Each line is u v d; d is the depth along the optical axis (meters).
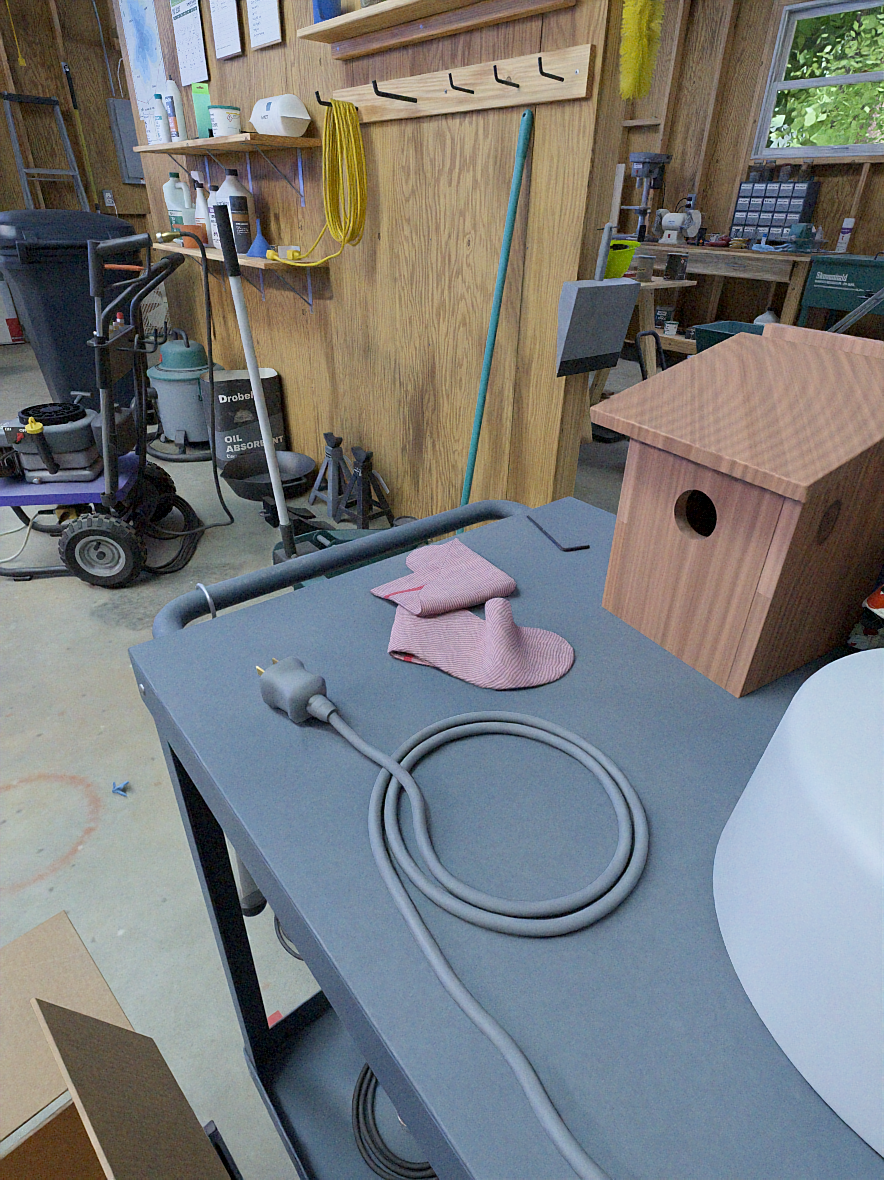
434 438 2.218
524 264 1.688
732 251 4.383
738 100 4.703
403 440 2.366
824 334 0.465
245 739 0.406
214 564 2.230
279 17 2.125
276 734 0.411
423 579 0.577
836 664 0.307
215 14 2.409
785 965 0.255
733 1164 0.231
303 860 0.333
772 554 0.402
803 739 0.265
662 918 0.311
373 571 0.595
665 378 0.474
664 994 0.281
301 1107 0.795
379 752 0.383
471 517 0.764
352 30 1.797
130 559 2.013
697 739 0.417
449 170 1.788
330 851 0.338
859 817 0.229
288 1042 0.855
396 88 1.820
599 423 0.462
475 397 1.993
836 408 0.394
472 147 1.701
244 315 1.630
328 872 0.328
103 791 1.372
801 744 0.263
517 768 0.391
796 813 0.253
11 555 2.248
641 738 0.416
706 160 4.954
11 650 1.784
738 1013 0.275
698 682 0.467
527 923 0.300
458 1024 0.268
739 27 4.558
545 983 0.284
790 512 0.385
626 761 0.399
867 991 0.223
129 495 2.357
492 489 2.066
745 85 4.640
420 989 0.280
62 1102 0.901
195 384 3.004
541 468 1.870
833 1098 0.241
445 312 1.979
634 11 1.307
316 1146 0.762
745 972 0.278
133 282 1.689
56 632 1.862
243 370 2.988
